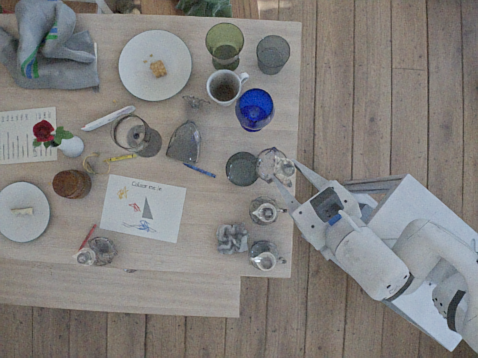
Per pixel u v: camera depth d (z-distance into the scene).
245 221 1.144
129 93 1.159
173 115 1.156
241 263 1.139
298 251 1.887
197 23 1.168
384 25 1.935
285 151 1.153
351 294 1.879
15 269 1.428
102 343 1.866
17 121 1.152
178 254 1.140
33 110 1.154
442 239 0.653
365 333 1.870
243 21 1.169
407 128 1.913
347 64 1.926
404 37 1.932
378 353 1.867
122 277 1.428
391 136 1.913
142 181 1.148
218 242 1.141
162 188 1.147
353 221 0.711
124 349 1.864
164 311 1.424
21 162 1.147
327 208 0.690
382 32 1.933
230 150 1.153
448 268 0.984
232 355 1.865
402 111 1.917
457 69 1.927
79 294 1.425
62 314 1.870
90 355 1.862
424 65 1.927
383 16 1.937
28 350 1.862
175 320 1.871
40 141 0.923
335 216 0.713
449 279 0.897
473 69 1.927
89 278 1.428
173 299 1.425
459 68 1.927
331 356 1.866
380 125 1.913
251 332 1.870
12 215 1.136
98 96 1.158
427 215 1.171
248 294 1.878
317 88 1.920
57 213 1.143
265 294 1.878
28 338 1.865
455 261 0.629
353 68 1.933
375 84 1.921
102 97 1.158
